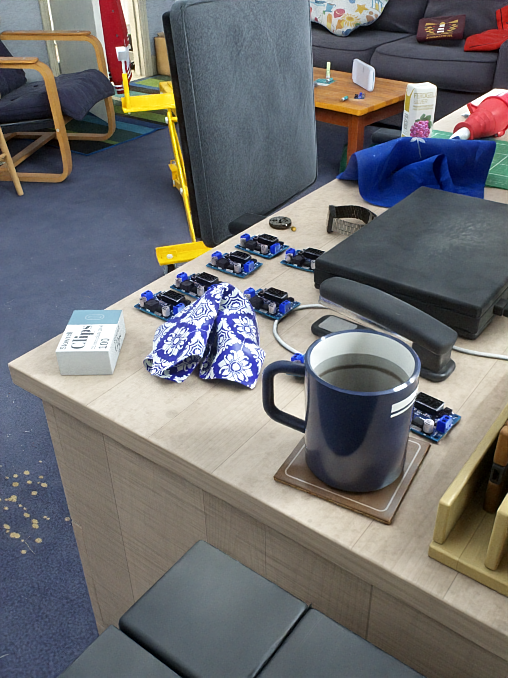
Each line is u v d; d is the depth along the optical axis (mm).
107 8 3691
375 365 525
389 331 641
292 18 1339
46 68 2948
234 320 648
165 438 568
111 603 818
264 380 514
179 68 1137
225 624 406
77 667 386
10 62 2910
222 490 533
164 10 4974
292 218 946
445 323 682
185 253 2316
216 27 1161
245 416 590
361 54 3643
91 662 388
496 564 432
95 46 3455
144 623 408
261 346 680
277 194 1439
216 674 380
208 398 612
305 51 1407
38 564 1371
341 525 486
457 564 447
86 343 641
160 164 3394
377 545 470
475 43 3353
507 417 504
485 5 3619
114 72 3836
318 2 3953
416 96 1119
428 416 578
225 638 398
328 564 509
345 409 460
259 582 430
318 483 514
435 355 613
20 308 2230
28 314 2197
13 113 3115
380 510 490
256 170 1354
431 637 474
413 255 748
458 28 3541
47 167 3393
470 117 1178
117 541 725
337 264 735
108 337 649
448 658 474
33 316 2186
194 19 1113
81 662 388
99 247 2606
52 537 1428
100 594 826
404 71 3478
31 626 1256
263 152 1360
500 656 425
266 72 1317
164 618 410
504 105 1193
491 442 482
